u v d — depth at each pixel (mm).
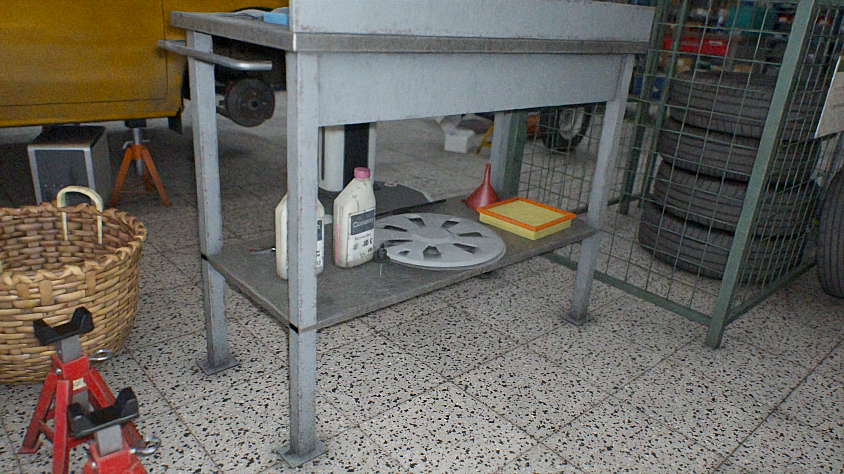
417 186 3222
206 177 1376
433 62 1203
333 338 1742
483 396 1538
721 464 1368
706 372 1723
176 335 1695
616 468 1330
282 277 1346
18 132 3646
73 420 894
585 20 1435
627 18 1551
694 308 2101
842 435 1500
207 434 1333
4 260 1630
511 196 2076
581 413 1503
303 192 1074
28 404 1381
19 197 2618
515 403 1520
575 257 2456
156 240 2299
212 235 1431
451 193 3150
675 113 2356
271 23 1123
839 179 2139
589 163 4014
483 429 1418
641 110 2829
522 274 2260
